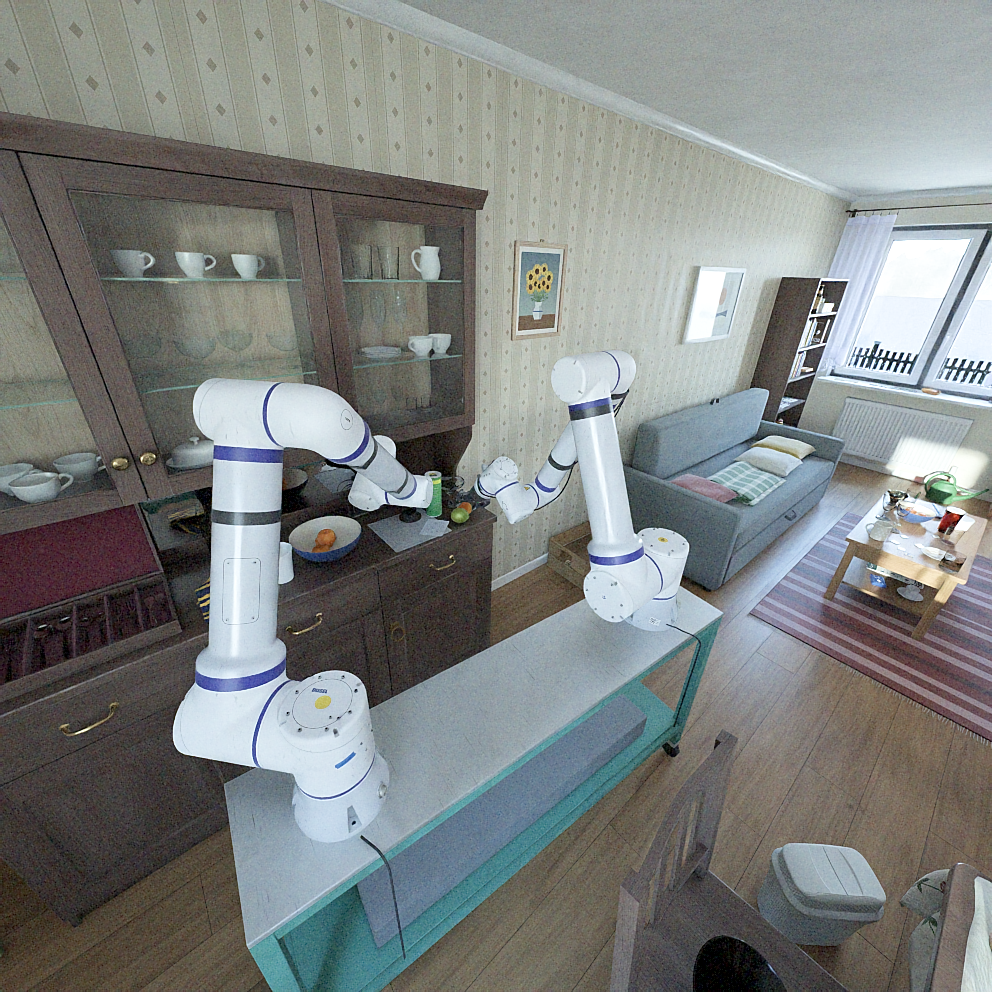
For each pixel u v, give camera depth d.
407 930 1.173
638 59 1.617
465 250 1.454
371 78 1.372
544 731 1.093
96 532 1.274
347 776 0.834
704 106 2.051
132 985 1.220
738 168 2.815
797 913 1.230
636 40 1.485
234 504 0.796
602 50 1.559
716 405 3.399
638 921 0.719
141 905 1.370
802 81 1.757
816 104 1.986
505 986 1.237
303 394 0.773
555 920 1.366
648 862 0.740
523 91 1.705
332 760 0.795
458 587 1.875
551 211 1.997
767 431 4.050
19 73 0.955
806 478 3.365
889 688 2.176
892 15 1.300
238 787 0.957
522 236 1.945
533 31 1.449
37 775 1.087
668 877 1.471
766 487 3.093
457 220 1.398
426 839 1.273
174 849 1.423
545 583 2.829
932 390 4.109
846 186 3.735
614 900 1.413
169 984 1.223
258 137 1.249
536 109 1.767
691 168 2.517
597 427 1.155
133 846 1.326
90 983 1.221
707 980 0.898
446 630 1.918
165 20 1.061
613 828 1.596
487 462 2.318
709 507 2.601
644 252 2.519
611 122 2.032
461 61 1.522
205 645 1.242
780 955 0.979
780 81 1.763
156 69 1.080
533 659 1.294
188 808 1.402
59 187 0.851
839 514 3.765
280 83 1.238
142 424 1.069
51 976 1.231
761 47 1.505
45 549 1.212
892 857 1.540
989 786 1.766
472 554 1.844
